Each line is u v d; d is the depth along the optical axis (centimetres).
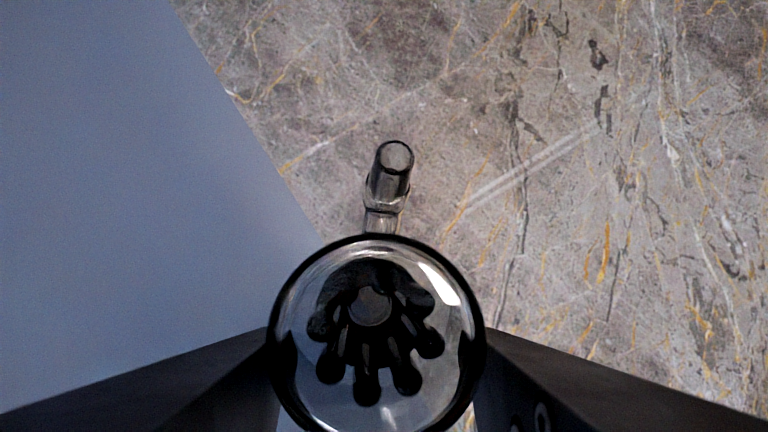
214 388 6.8
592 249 20.5
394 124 20.4
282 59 20.4
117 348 19.4
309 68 20.4
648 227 20.7
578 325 20.3
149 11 20.3
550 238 20.4
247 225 20.0
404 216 20.2
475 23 20.9
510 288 20.2
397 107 20.5
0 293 19.3
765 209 21.0
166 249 19.7
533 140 20.7
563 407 5.9
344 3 20.7
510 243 20.3
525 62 20.9
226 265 19.8
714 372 20.4
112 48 20.2
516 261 20.3
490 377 9.7
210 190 20.0
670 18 21.3
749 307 20.7
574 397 6.2
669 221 20.7
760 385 20.5
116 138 19.9
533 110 20.8
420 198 20.3
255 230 20.0
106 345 19.4
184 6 20.3
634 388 6.6
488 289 20.2
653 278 20.5
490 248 20.3
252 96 20.2
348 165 20.2
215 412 6.8
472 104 20.7
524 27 21.0
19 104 19.8
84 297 19.5
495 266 20.2
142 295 19.6
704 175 20.9
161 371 7.4
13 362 19.2
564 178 20.6
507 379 8.4
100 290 19.5
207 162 20.1
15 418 5.3
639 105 21.0
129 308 19.5
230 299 19.7
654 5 21.3
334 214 20.1
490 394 9.7
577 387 6.6
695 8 21.4
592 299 20.4
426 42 20.7
